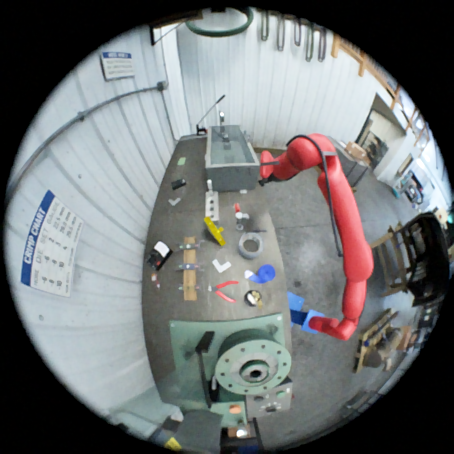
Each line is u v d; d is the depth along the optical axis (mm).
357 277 204
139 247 605
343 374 518
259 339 298
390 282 1042
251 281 538
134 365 258
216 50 499
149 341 394
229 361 262
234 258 585
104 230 358
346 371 531
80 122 115
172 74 602
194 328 425
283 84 1025
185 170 873
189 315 471
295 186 1963
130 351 295
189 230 651
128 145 444
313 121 1585
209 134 794
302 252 1460
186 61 622
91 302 225
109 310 295
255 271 557
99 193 322
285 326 438
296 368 798
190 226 661
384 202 1990
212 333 388
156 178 787
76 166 181
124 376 168
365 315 934
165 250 573
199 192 765
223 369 247
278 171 345
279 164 321
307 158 198
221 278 546
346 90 632
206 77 962
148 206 703
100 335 197
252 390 197
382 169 2153
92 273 268
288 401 154
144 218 674
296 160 229
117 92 189
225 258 586
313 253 1447
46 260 83
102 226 348
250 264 572
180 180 793
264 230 638
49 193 91
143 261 626
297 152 206
